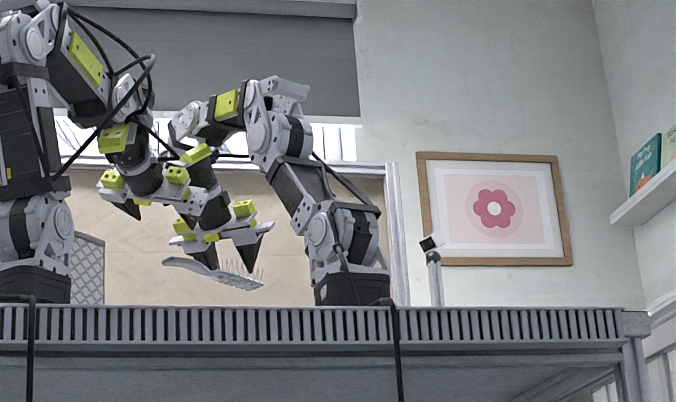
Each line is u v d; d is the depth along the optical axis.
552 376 1.527
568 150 3.125
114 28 2.957
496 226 2.972
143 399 1.492
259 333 1.192
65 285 1.305
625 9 3.126
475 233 2.951
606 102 3.217
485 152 3.065
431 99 3.095
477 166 3.032
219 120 1.711
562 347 1.296
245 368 1.232
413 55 3.139
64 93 1.518
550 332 1.276
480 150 3.064
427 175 2.989
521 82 3.180
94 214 2.275
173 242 1.876
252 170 2.353
